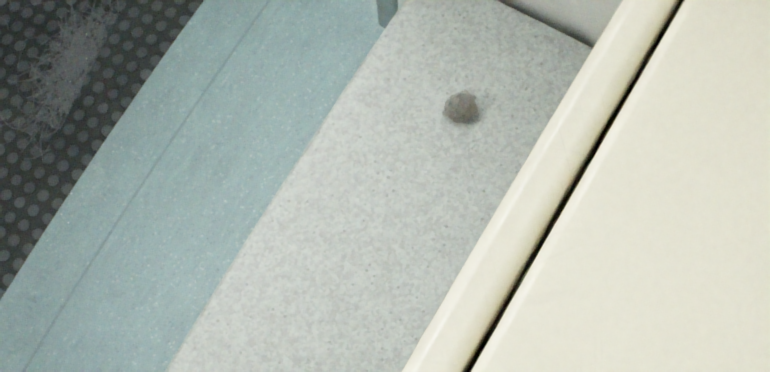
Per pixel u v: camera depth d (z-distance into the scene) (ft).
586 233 1.903
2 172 6.045
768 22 2.019
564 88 3.236
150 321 5.939
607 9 3.166
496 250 1.892
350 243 3.089
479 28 3.261
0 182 6.031
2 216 5.989
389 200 3.124
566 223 1.905
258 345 3.009
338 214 3.105
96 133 6.139
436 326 1.859
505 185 3.158
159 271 6.002
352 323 3.041
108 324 5.918
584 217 1.909
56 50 6.227
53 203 6.034
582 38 3.364
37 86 6.172
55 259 5.975
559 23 3.350
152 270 6.001
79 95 6.177
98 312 5.928
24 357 5.844
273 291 3.044
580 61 3.260
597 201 1.917
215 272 6.023
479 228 3.125
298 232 3.086
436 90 3.207
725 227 1.923
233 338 3.008
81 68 6.212
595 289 1.882
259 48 6.331
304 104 6.272
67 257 5.982
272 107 6.255
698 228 1.919
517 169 3.171
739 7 2.022
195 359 2.988
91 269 5.977
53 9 6.287
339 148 3.148
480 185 3.152
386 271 3.079
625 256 1.899
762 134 1.967
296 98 6.277
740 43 2.005
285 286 3.050
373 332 3.039
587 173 1.933
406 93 3.199
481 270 1.882
